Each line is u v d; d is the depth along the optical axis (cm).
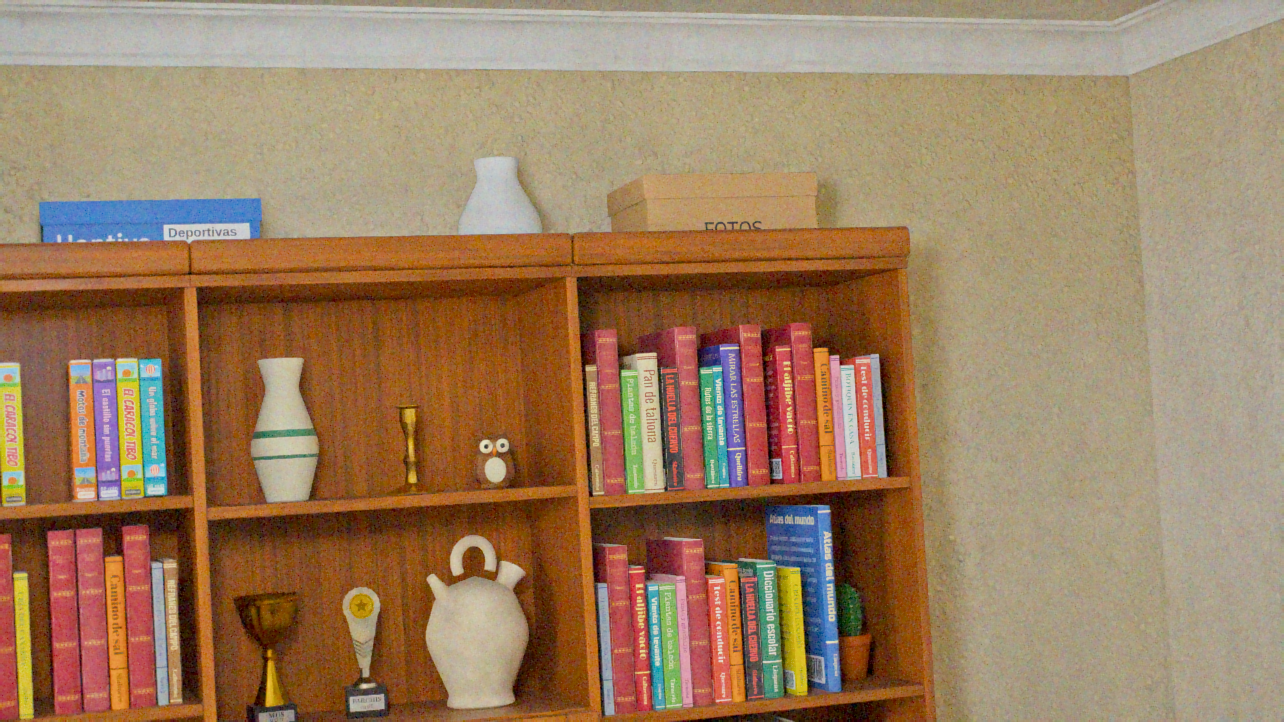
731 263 308.6
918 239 353.6
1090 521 361.3
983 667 352.1
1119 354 365.6
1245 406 340.3
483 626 300.4
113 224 284.9
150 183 310.0
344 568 314.9
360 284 292.3
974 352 355.8
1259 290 335.3
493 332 325.6
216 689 307.1
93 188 307.1
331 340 316.7
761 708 306.1
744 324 340.4
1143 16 352.9
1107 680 360.2
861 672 325.5
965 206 357.2
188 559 290.6
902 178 353.4
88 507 275.2
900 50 352.9
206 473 308.8
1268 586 336.2
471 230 307.2
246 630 296.1
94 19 304.6
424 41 324.0
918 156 354.7
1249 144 336.3
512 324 326.7
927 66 355.6
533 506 322.8
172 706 277.2
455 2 315.6
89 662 276.9
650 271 304.1
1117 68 368.7
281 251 283.8
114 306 304.4
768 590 310.1
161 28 309.2
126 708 277.7
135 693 278.4
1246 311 339.0
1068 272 363.3
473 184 327.2
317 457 299.9
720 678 306.8
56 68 306.5
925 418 351.6
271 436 295.5
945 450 352.5
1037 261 361.3
